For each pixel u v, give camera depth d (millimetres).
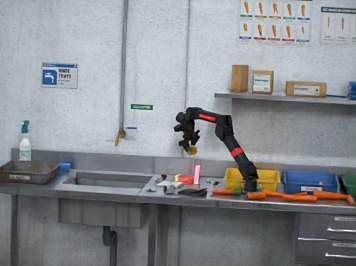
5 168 5343
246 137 5580
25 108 5688
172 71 5578
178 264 5712
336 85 5494
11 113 5700
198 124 5599
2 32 5648
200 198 4942
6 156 5734
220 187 5279
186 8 5527
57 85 5651
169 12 5539
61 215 5193
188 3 5522
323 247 4916
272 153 5577
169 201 4953
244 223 5641
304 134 5546
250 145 5584
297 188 5160
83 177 5590
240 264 5672
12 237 5711
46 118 5683
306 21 5466
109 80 5620
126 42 5584
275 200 4967
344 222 4890
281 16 5477
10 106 5696
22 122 5534
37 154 5692
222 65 5545
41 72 5651
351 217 4883
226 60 5540
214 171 5601
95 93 5637
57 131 5685
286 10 5470
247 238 5649
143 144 5644
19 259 5803
